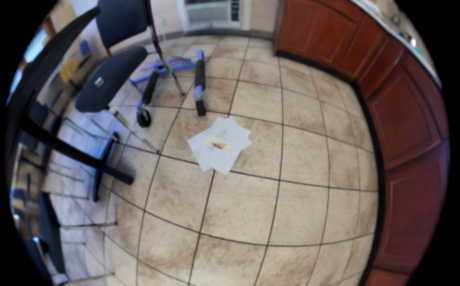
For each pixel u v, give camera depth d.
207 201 0.586
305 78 0.893
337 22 0.398
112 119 0.818
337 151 0.643
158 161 0.667
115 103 0.893
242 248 0.493
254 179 0.615
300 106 0.772
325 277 0.354
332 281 0.324
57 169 0.664
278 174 0.617
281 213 0.546
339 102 0.799
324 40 0.618
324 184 0.578
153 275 0.417
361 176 0.565
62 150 0.286
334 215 0.506
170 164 0.657
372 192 0.508
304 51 0.808
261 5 0.788
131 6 0.194
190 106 0.794
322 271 0.379
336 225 0.481
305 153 0.650
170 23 1.108
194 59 1.024
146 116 0.702
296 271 0.412
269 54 1.033
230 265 0.460
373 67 0.464
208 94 0.826
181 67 0.854
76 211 0.513
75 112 1.002
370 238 0.376
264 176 0.617
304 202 0.555
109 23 0.228
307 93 0.822
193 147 0.687
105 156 0.636
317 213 0.525
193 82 0.887
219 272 0.445
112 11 0.176
